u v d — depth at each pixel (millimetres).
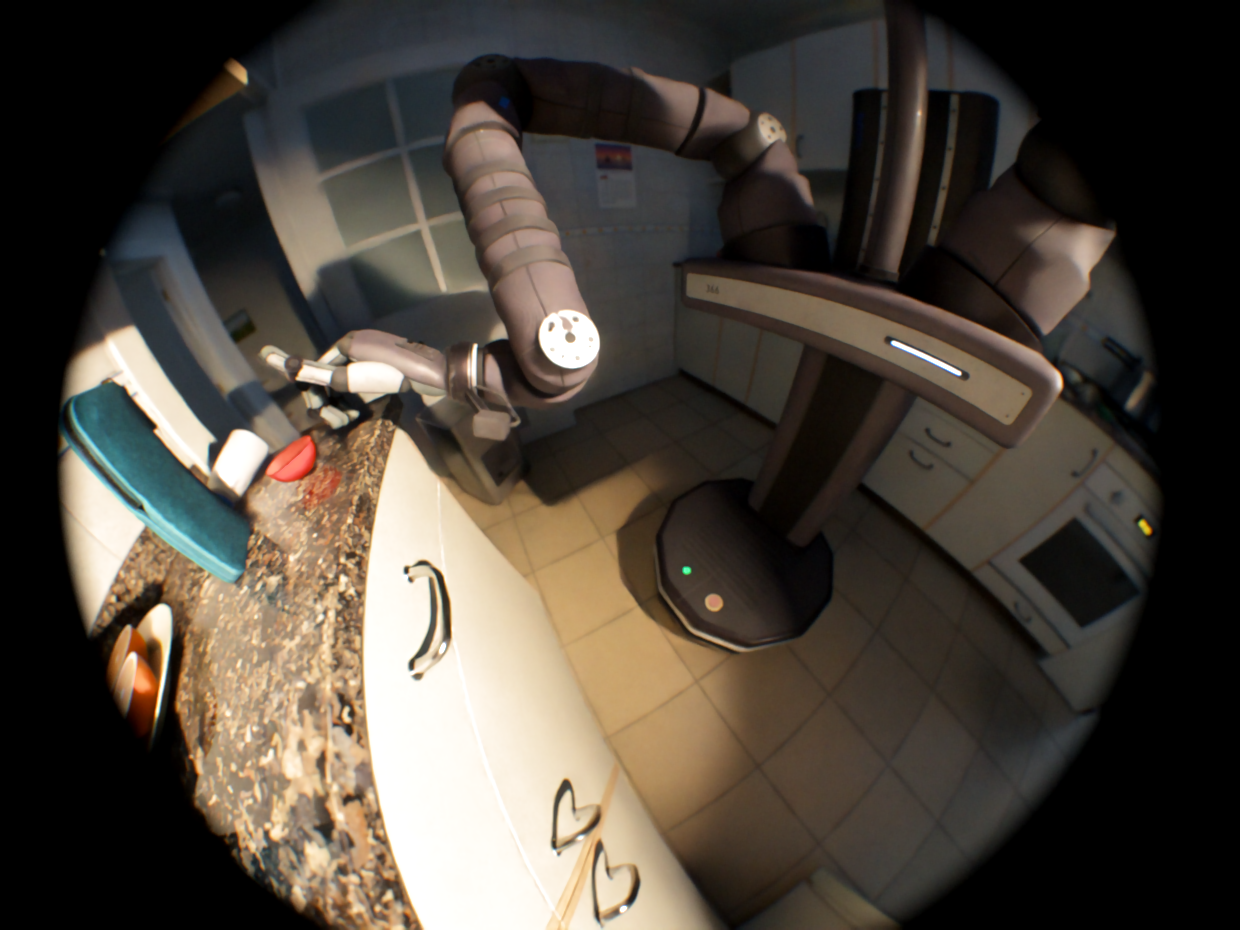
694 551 773
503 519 1229
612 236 1269
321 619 95
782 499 705
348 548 138
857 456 460
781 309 248
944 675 453
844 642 667
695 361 1840
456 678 204
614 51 572
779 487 700
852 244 300
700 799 425
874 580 793
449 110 497
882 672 553
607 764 416
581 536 1132
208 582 95
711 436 1543
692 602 660
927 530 775
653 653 765
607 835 199
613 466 1432
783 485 684
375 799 50
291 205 430
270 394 1836
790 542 728
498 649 336
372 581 168
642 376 2008
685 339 1828
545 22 386
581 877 104
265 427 1178
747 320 297
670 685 684
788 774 425
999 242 69
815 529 637
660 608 878
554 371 197
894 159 137
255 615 88
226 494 154
